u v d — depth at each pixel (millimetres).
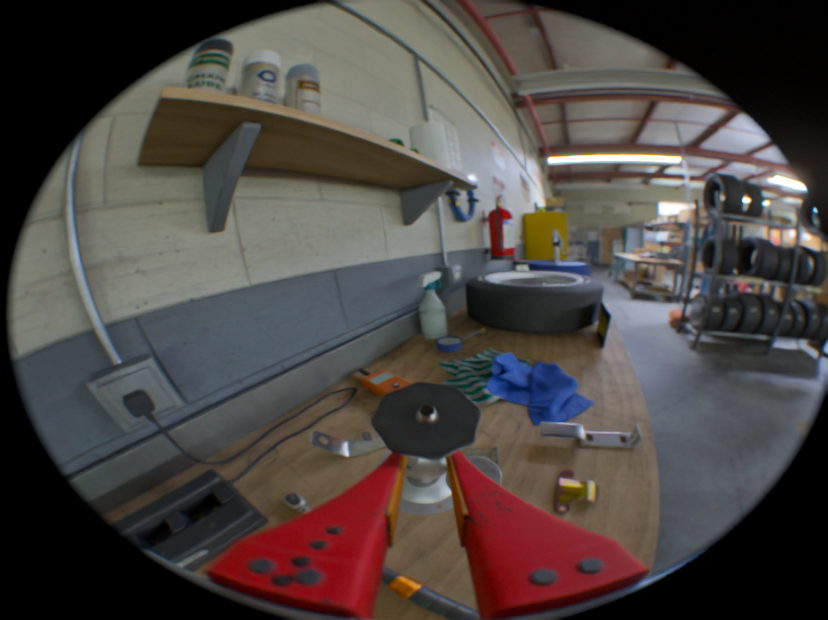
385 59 492
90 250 170
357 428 406
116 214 189
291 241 459
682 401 1166
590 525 168
